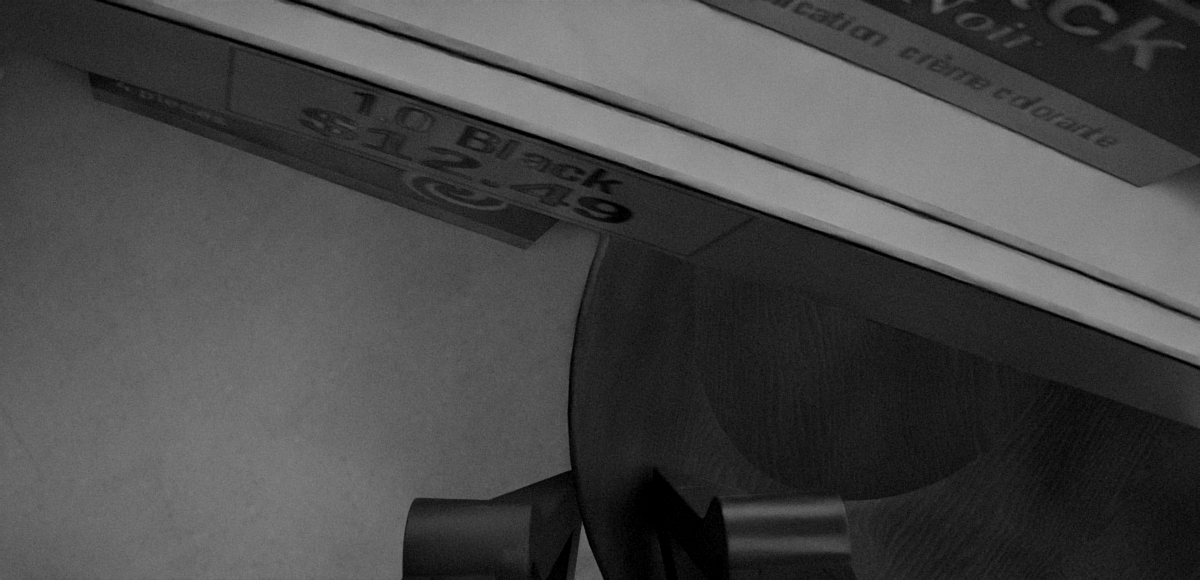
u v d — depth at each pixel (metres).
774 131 0.173
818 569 0.209
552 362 0.419
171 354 0.386
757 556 0.209
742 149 0.173
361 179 0.398
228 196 0.399
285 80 0.164
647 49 0.170
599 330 0.258
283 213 0.403
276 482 0.389
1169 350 0.186
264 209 0.402
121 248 0.387
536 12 0.166
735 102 0.172
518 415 0.413
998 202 0.181
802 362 0.312
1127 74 0.158
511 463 0.409
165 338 0.387
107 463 0.375
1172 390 0.201
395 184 0.393
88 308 0.381
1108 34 0.151
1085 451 0.326
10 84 0.385
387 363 0.404
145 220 0.391
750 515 0.212
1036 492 0.328
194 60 0.164
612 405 0.272
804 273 0.190
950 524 0.327
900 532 0.325
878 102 0.178
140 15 0.153
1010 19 0.155
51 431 0.372
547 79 0.166
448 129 0.168
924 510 0.329
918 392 0.323
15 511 0.365
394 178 0.388
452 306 0.413
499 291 0.418
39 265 0.379
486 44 0.164
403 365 0.406
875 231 0.175
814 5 0.165
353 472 0.396
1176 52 0.149
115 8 0.153
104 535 0.371
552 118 0.165
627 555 0.268
